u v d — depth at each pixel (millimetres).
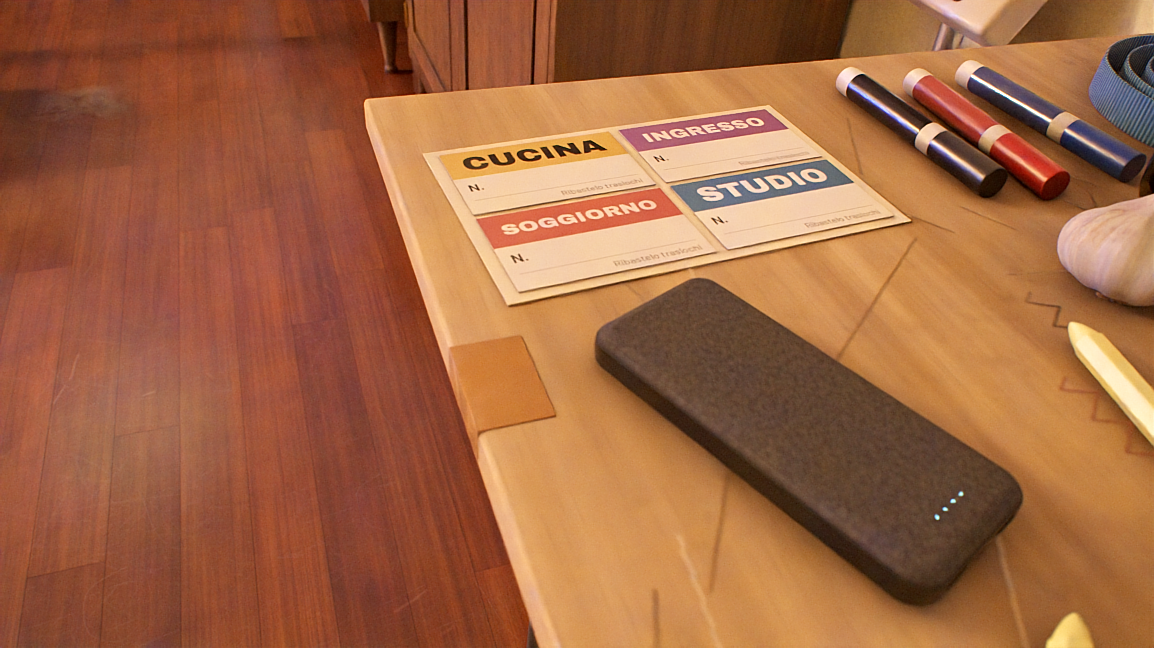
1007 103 549
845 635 265
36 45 2261
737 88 559
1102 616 276
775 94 556
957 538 272
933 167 496
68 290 1528
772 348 335
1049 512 308
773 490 291
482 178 449
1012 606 277
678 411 314
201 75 2196
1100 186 493
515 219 422
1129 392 344
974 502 284
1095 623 274
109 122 1985
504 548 1183
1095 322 395
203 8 2522
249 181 1837
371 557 1158
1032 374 364
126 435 1288
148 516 1182
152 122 1998
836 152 502
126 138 1936
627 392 339
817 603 273
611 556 281
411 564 1154
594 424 325
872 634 266
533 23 1155
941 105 534
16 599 1076
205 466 1254
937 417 340
